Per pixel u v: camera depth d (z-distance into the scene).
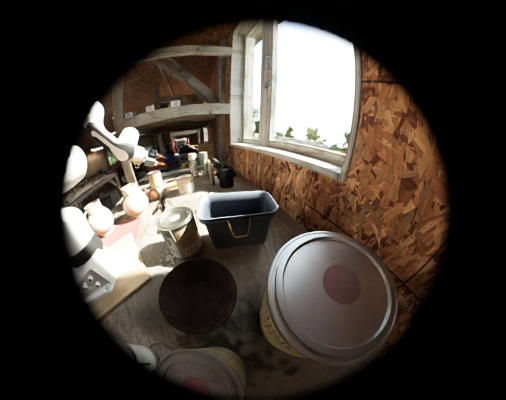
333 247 0.150
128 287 0.199
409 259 0.141
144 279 0.234
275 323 0.082
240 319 0.209
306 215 0.454
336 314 0.079
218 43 0.568
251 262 0.340
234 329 0.189
